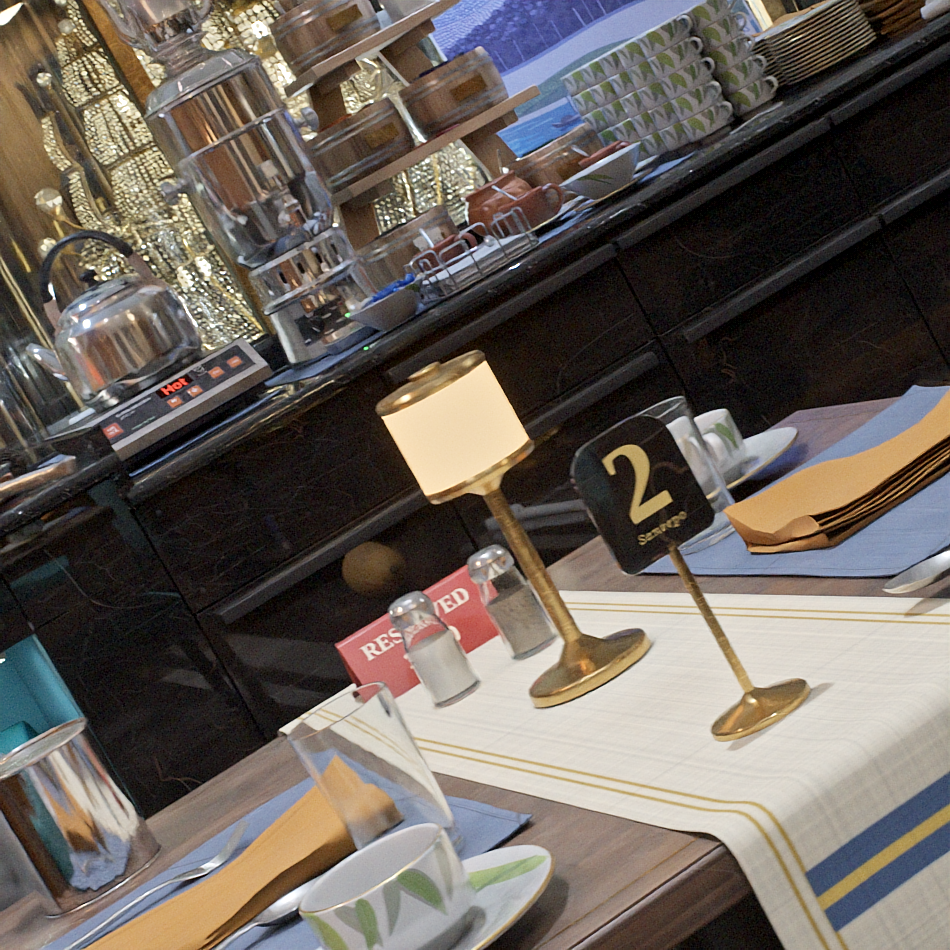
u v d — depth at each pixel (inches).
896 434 77.42
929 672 53.15
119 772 148.63
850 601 62.01
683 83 171.26
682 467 56.53
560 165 178.67
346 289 166.82
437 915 51.12
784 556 69.85
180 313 163.19
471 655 79.41
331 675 153.23
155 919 65.77
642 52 174.15
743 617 65.99
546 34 192.87
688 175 161.59
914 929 51.18
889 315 167.37
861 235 165.58
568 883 52.78
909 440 73.15
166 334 161.52
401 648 79.75
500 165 179.25
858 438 79.75
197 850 73.07
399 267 175.70
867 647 57.59
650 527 56.17
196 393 159.07
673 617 70.05
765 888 50.03
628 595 75.69
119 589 149.04
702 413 162.43
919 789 51.30
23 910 78.41
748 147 163.29
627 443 56.08
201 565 150.78
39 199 212.43
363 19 176.97
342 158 176.72
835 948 50.59
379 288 170.09
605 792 57.42
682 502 56.48
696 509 56.60
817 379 165.36
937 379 168.40
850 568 64.83
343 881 53.74
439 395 65.97
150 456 164.00
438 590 80.55
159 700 149.58
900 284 167.75
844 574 64.63
